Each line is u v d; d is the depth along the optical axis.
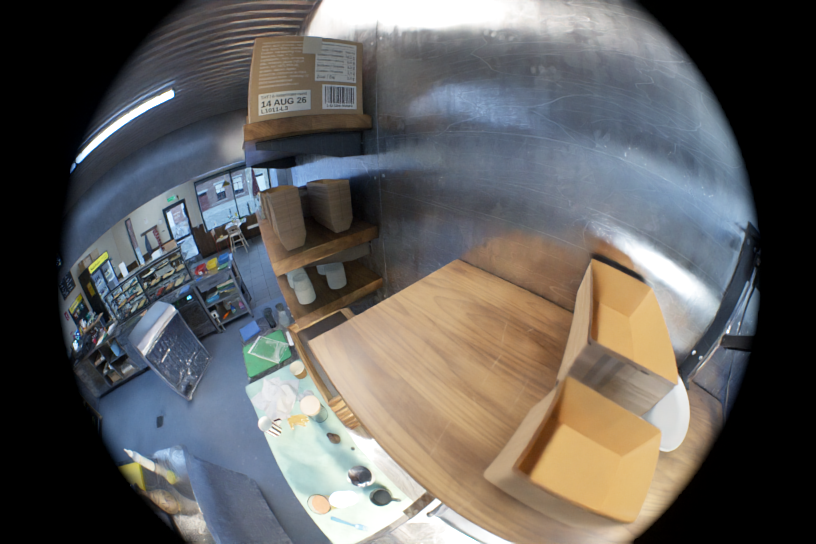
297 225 0.461
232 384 1.489
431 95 0.302
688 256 0.082
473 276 0.366
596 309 0.189
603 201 0.180
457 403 0.171
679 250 0.096
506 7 0.101
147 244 2.445
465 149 0.312
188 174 1.287
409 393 0.183
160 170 0.925
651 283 0.145
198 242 4.016
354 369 0.207
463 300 0.309
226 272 2.020
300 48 0.228
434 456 0.125
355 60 0.327
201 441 0.756
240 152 1.714
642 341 0.114
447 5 0.151
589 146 0.164
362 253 0.679
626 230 0.164
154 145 0.693
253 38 0.396
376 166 0.510
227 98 1.011
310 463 0.535
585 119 0.149
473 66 0.217
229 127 1.438
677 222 0.091
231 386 1.464
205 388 1.308
